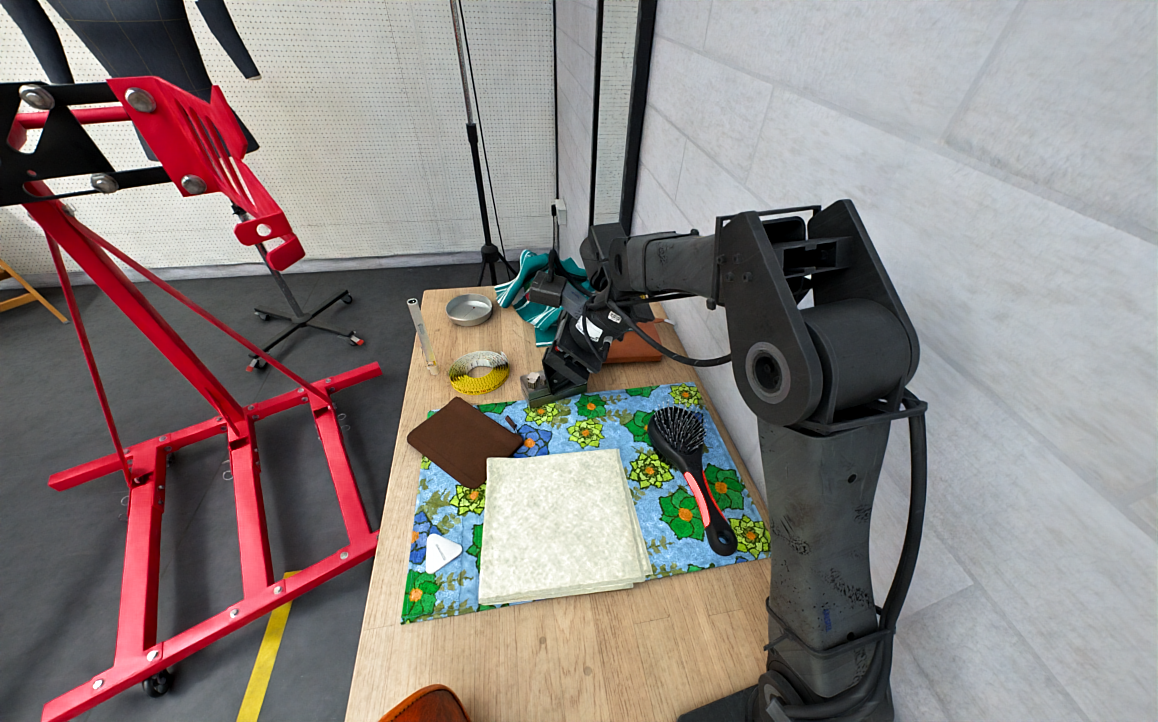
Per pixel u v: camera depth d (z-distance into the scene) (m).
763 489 0.552
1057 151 0.224
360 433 1.692
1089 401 0.222
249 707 1.064
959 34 0.266
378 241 2.453
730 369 0.610
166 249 2.275
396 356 2.029
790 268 0.250
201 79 1.368
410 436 0.588
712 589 0.469
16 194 0.888
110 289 1.125
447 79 1.969
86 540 1.348
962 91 0.269
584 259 0.548
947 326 0.292
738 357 0.260
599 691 0.399
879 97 0.327
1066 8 0.216
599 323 0.526
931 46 0.284
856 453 0.239
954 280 0.284
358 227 2.376
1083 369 0.223
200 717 1.048
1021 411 0.254
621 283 0.450
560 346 0.537
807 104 0.405
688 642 0.431
